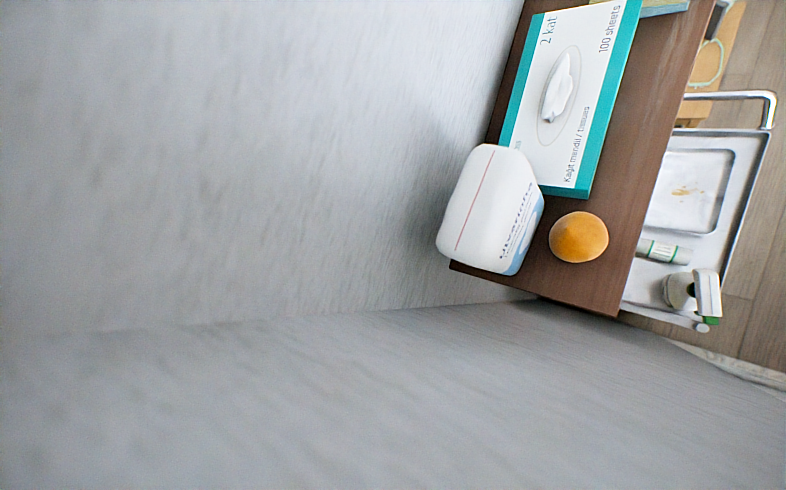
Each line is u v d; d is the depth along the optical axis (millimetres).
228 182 178
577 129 378
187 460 90
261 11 171
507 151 274
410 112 307
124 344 140
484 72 425
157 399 111
